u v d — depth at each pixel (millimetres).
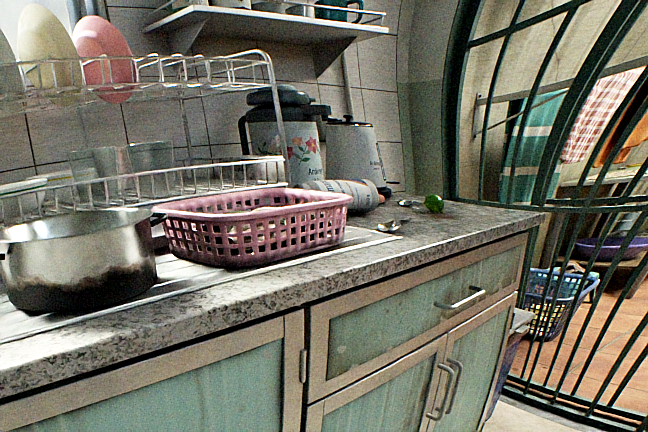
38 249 455
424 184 1430
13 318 498
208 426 555
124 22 839
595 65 1039
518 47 1486
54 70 608
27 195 617
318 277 521
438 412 882
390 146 1332
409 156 1407
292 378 585
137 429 508
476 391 972
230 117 1046
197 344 495
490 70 1465
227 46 962
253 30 875
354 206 836
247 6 804
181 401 521
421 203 969
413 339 701
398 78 1259
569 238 2480
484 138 1205
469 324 804
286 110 868
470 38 1139
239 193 705
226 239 546
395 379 725
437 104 1239
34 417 441
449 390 774
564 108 1092
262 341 536
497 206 1259
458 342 812
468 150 1578
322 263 568
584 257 2217
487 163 1681
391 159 1354
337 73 1133
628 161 2406
